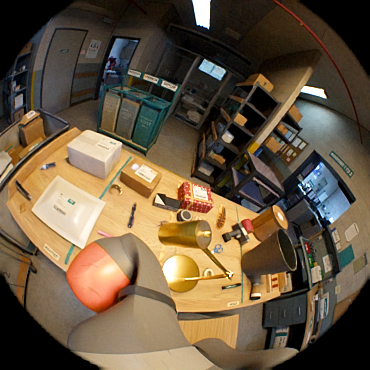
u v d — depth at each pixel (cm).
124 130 196.4
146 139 203.6
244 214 97.2
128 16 108.0
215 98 353.5
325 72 67.1
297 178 249.8
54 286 37.6
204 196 75.7
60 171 46.7
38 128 49.9
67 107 194.6
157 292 9.6
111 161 59.3
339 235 80.7
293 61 103.6
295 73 102.1
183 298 38.1
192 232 21.0
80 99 226.5
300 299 59.7
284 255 51.3
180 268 47.5
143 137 202.2
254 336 57.3
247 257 60.1
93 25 72.9
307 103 221.0
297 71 97.1
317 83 117.3
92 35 99.3
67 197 37.6
